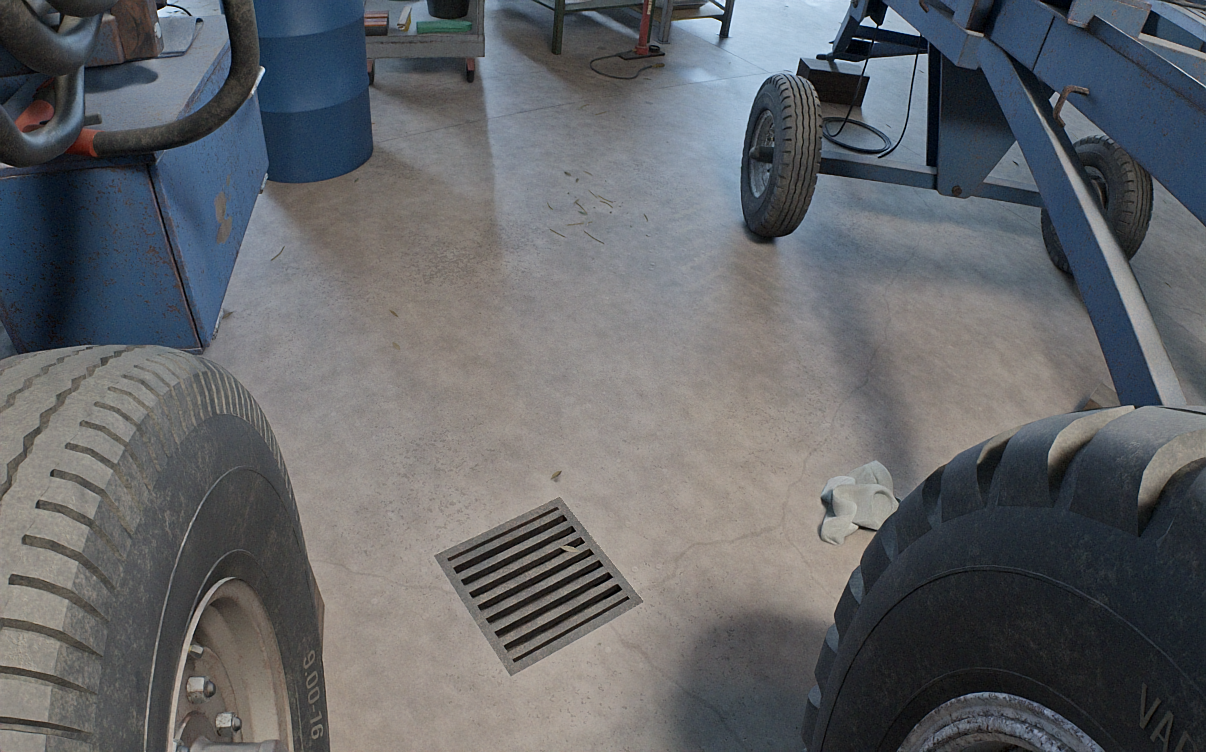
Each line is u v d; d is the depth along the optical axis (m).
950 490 0.690
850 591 0.903
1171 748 0.378
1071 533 0.503
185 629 0.563
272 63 2.117
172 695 0.516
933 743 0.700
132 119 0.789
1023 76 1.216
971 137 2.130
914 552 0.745
